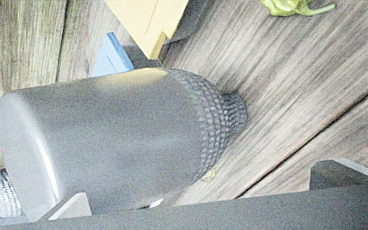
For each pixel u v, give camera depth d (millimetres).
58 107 225
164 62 431
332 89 278
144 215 58
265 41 312
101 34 526
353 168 92
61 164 218
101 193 242
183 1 297
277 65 310
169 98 260
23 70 639
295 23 285
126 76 266
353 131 276
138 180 256
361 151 276
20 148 249
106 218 60
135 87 255
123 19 371
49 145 214
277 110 325
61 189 222
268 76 321
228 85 362
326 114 289
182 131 262
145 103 250
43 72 664
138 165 249
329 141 294
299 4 259
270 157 349
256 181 378
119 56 402
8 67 618
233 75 352
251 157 369
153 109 252
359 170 89
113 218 60
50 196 227
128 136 240
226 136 306
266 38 310
